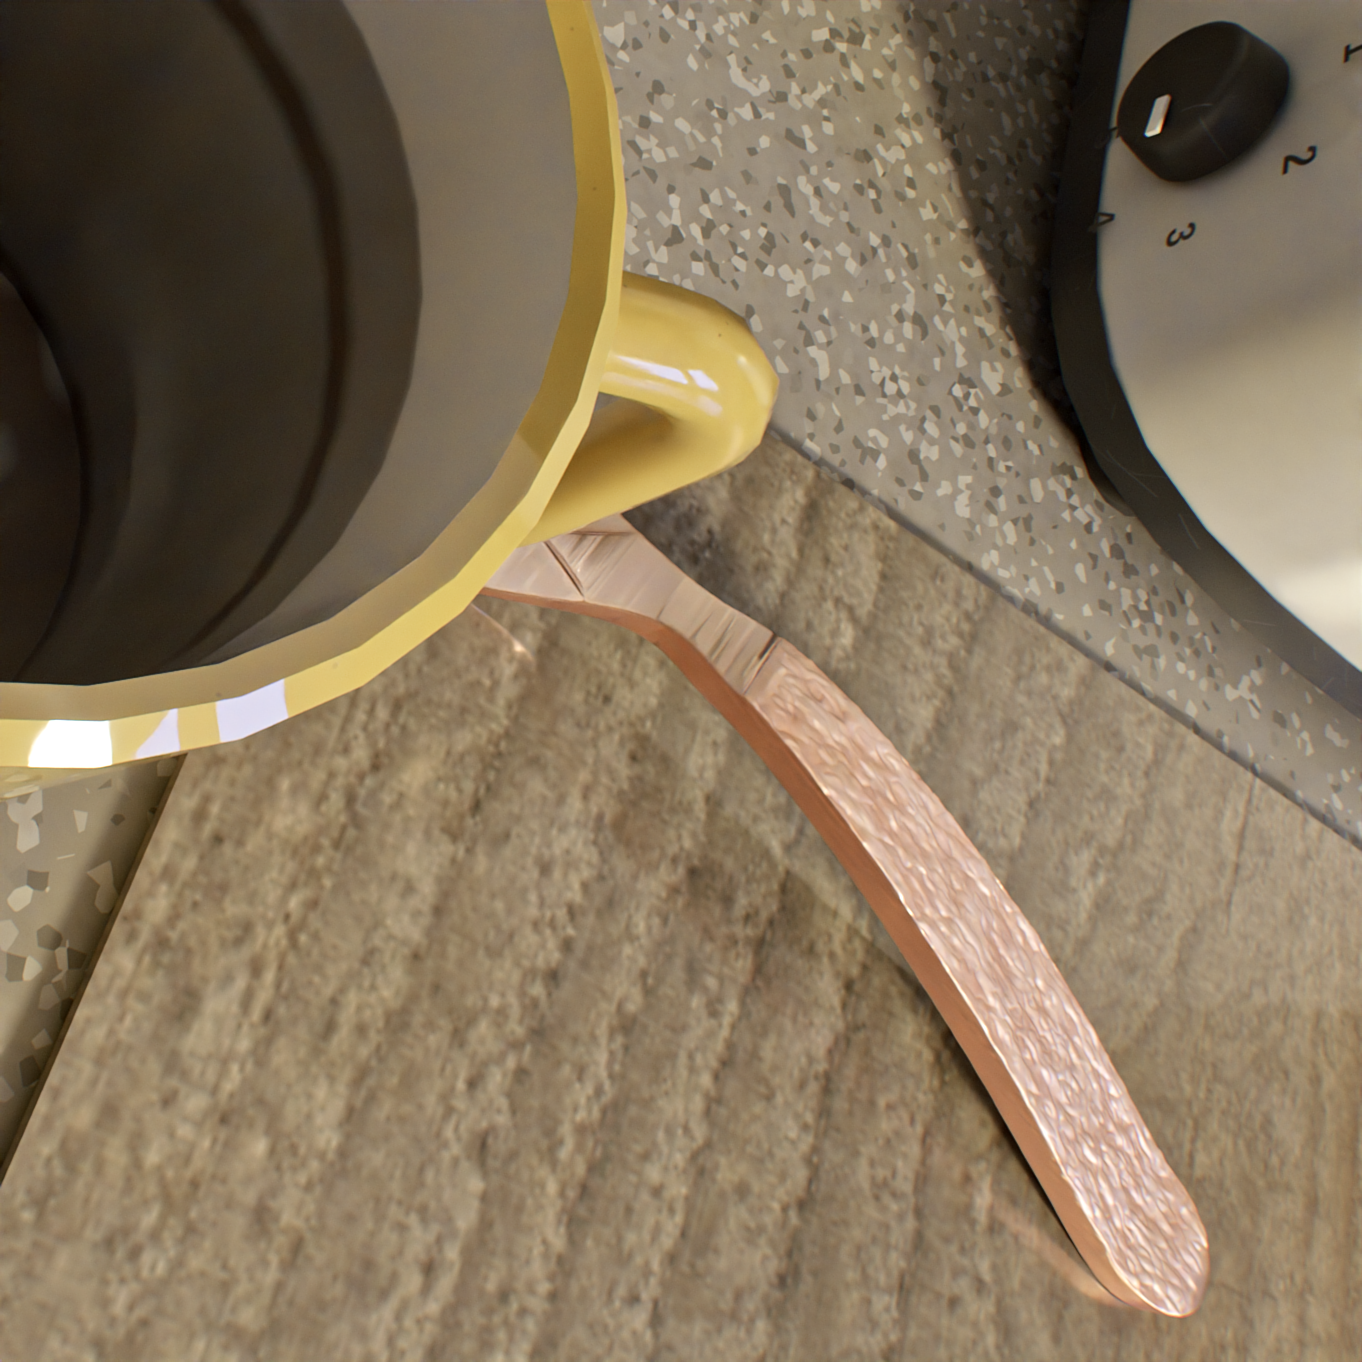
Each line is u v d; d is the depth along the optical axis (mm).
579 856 205
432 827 196
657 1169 199
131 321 169
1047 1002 216
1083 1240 224
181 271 158
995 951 211
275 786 188
